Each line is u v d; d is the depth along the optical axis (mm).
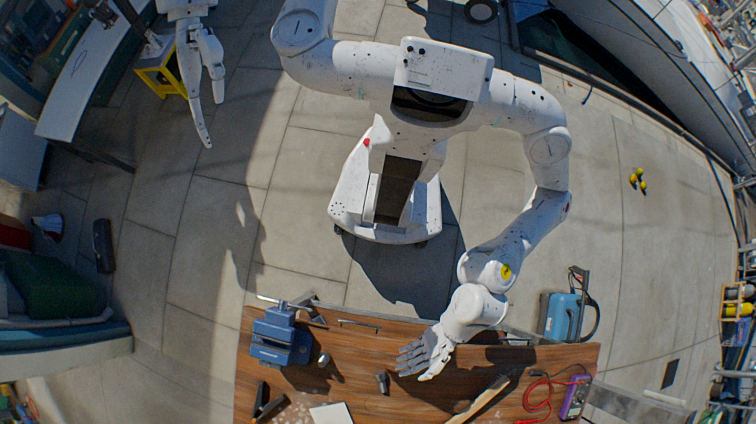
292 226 1654
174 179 1659
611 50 3073
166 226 1577
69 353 700
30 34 941
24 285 636
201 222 1609
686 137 2203
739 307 1325
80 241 1447
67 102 975
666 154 2081
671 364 1518
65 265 1243
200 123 307
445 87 339
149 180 1639
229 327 1468
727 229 1987
